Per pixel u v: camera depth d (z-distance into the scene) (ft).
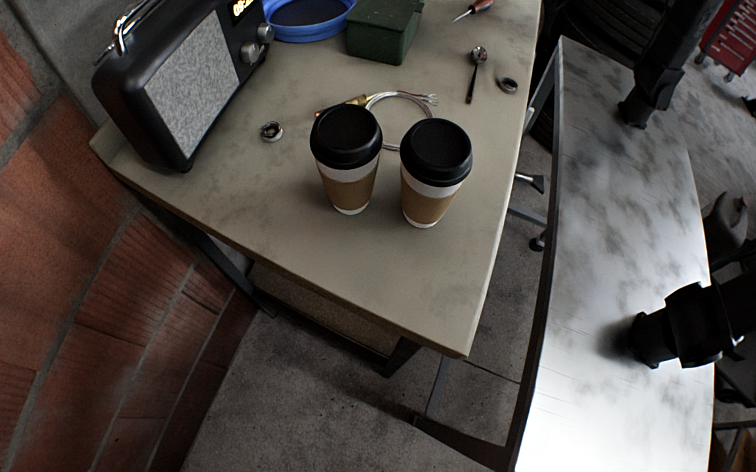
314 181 1.218
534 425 0.981
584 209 1.370
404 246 1.116
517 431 1.029
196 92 1.070
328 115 0.903
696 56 7.409
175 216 1.703
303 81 1.466
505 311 3.965
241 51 1.252
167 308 2.182
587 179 1.448
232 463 3.081
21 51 0.722
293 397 3.458
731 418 3.126
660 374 1.037
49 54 0.814
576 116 1.645
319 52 1.570
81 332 1.418
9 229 0.892
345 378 3.580
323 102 1.403
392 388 3.548
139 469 2.183
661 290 1.200
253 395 3.437
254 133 1.318
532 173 4.931
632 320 1.142
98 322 1.541
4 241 0.876
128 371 1.888
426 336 0.987
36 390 1.129
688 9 0.977
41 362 1.155
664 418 0.956
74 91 0.991
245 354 3.635
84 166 1.214
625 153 1.551
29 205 0.970
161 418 2.416
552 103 4.624
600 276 1.227
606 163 1.505
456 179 0.849
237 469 3.057
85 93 1.043
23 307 1.020
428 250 1.112
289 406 3.412
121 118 0.897
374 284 1.055
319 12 1.724
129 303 1.777
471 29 1.730
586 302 1.177
